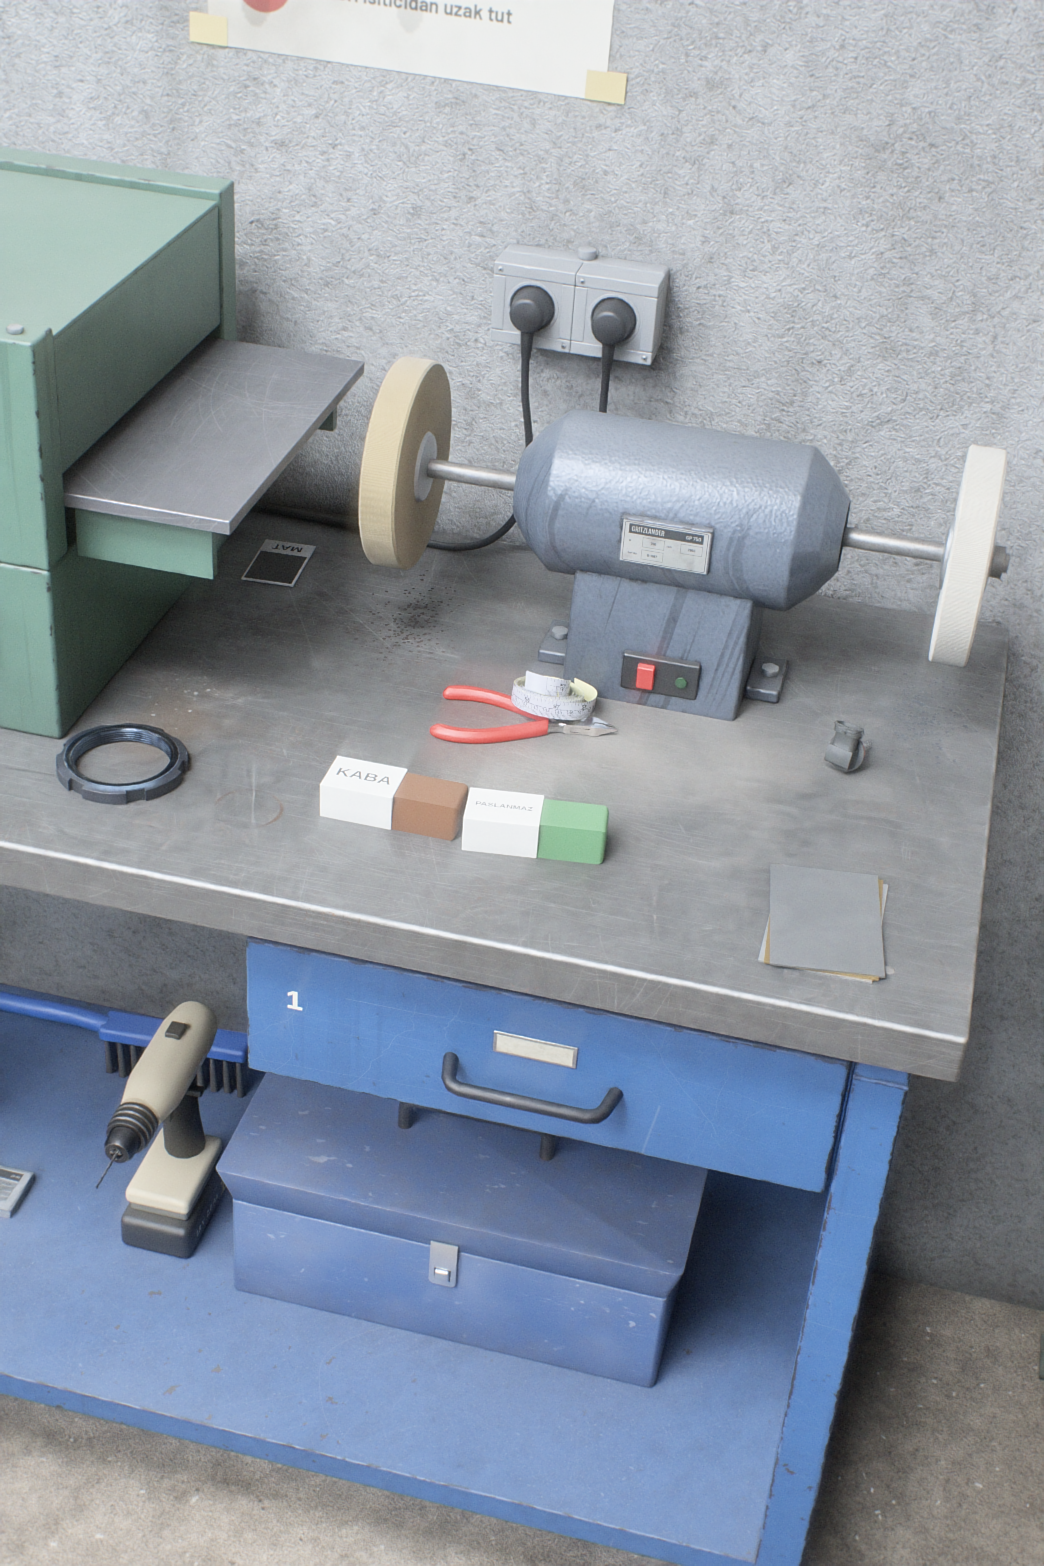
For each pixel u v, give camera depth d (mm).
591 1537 1825
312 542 1925
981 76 1637
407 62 1741
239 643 1761
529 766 1630
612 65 1702
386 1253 1927
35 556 1530
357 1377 1929
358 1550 2004
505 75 1727
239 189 1839
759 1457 1882
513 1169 1931
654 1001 1431
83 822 1528
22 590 1549
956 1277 2323
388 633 1792
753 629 1710
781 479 1617
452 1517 2042
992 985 2099
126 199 1724
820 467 1635
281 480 1987
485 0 1698
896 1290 2330
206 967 2349
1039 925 2047
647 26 1679
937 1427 2173
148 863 1491
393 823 1544
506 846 1524
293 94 1781
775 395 1820
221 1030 2230
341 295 1870
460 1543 2018
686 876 1520
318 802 1570
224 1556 1989
